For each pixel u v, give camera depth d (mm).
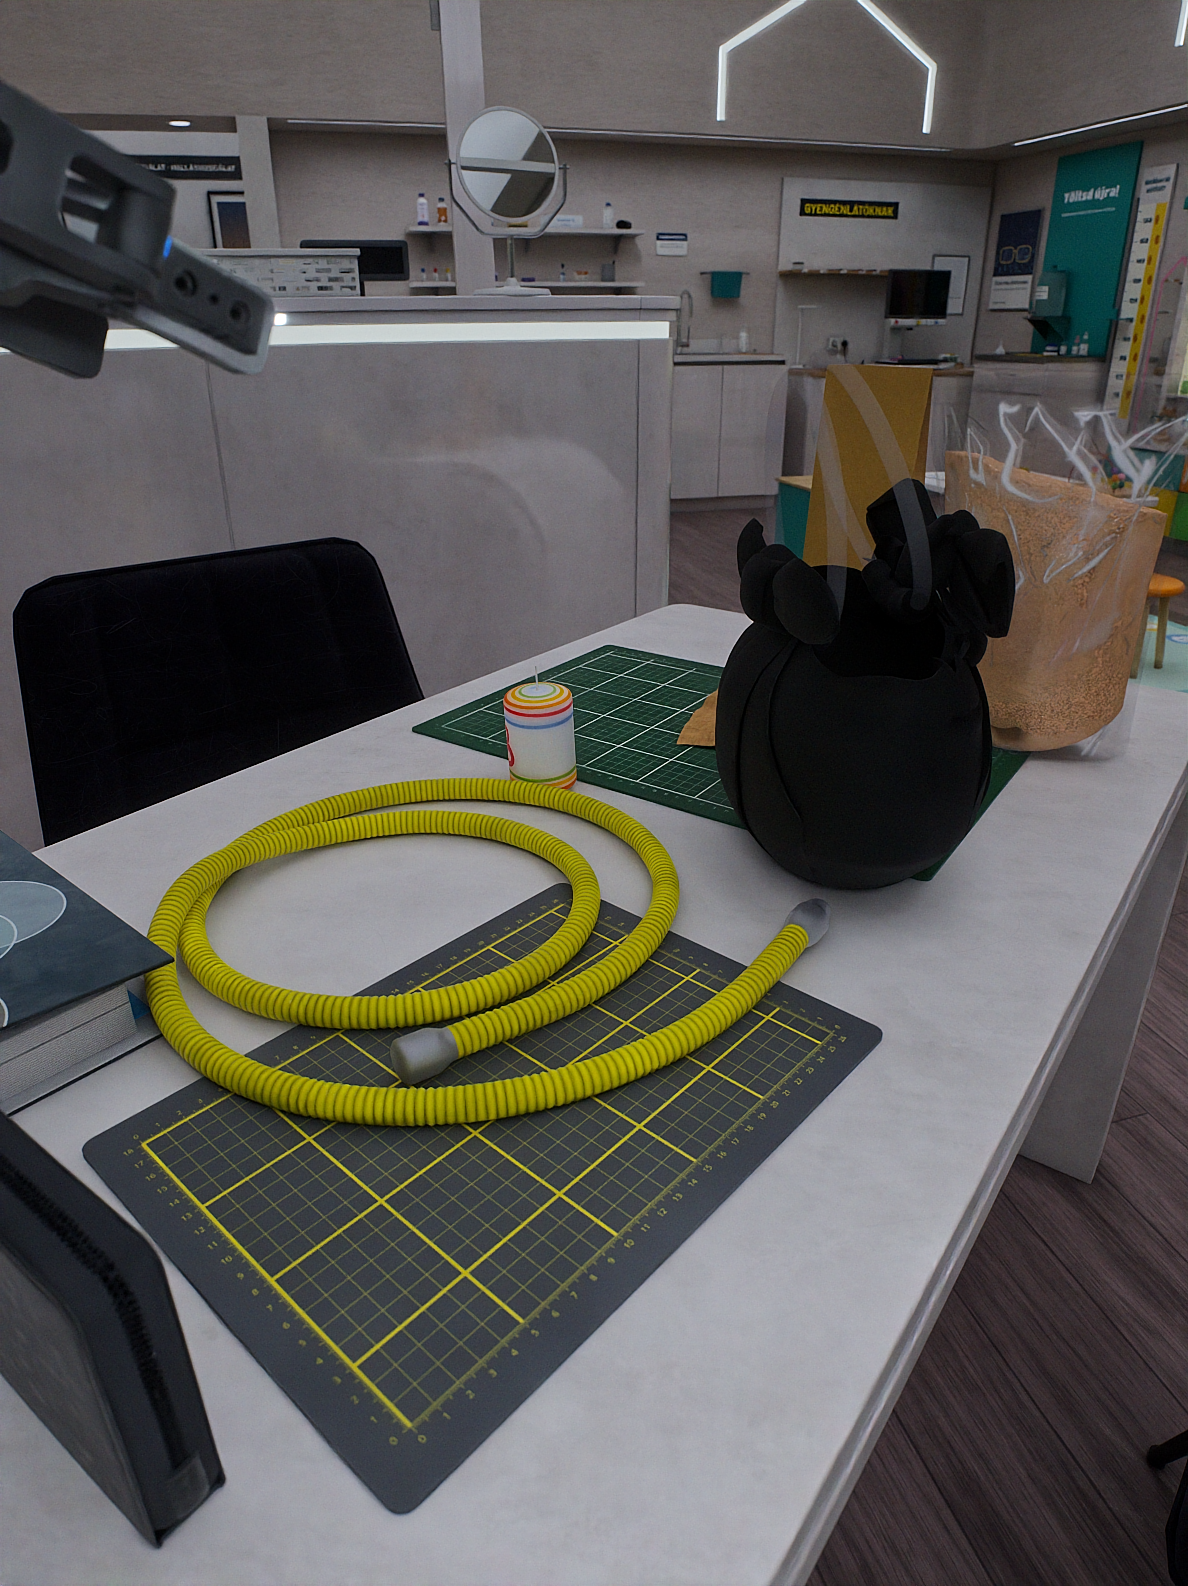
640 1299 357
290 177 5355
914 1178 406
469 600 1915
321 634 1142
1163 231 5218
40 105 188
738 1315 350
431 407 1755
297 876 634
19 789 1821
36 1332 263
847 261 6351
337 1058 472
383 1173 407
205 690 1078
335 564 1138
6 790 1815
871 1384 326
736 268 6202
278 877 633
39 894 535
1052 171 5928
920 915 587
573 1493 296
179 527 1719
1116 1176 1363
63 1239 253
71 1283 243
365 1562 278
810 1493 295
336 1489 297
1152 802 722
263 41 4783
